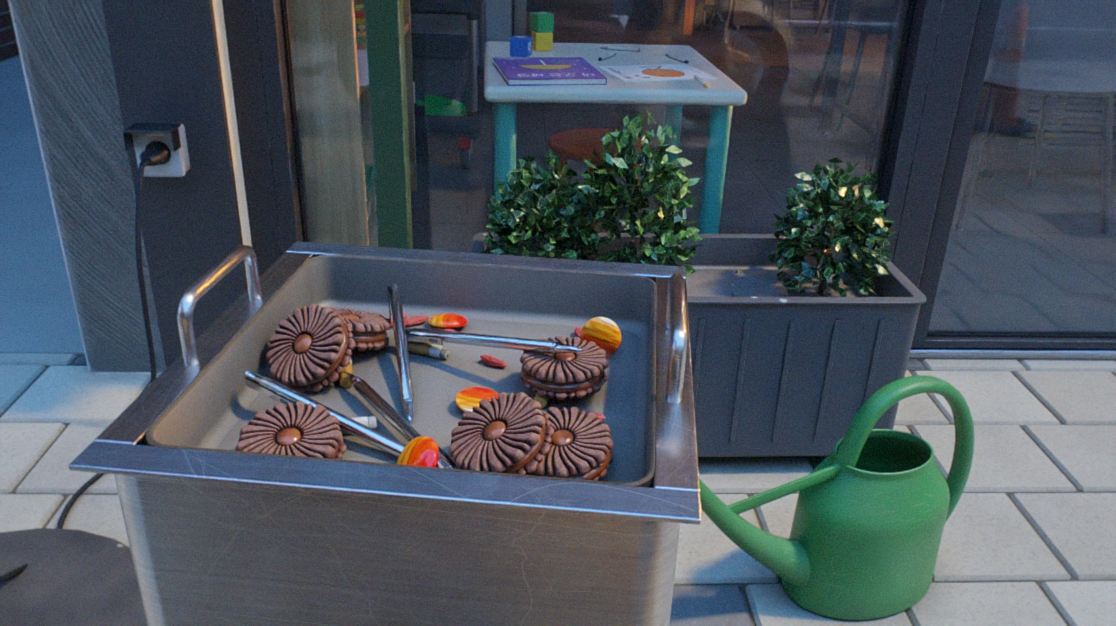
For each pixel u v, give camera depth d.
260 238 1.595
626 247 1.319
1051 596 1.194
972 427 1.151
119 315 1.586
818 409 1.372
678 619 1.132
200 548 0.396
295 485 0.369
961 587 1.200
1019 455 1.488
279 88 1.486
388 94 1.356
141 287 1.372
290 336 0.506
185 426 0.432
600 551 0.376
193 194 1.499
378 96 1.357
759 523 1.318
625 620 0.390
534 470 0.416
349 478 0.374
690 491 0.373
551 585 0.386
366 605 0.401
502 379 0.524
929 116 1.557
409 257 0.592
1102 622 1.149
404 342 0.526
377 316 0.556
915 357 1.790
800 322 1.306
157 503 0.387
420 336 0.535
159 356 1.623
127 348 1.613
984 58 1.561
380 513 0.378
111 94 1.424
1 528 1.242
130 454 0.384
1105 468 1.462
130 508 0.392
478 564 0.385
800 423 1.381
